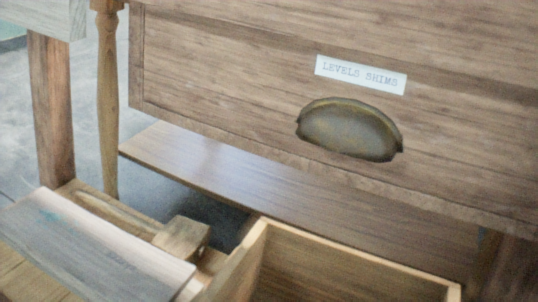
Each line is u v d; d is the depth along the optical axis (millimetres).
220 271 561
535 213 230
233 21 298
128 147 1142
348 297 615
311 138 278
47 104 898
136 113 1725
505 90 232
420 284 551
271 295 689
